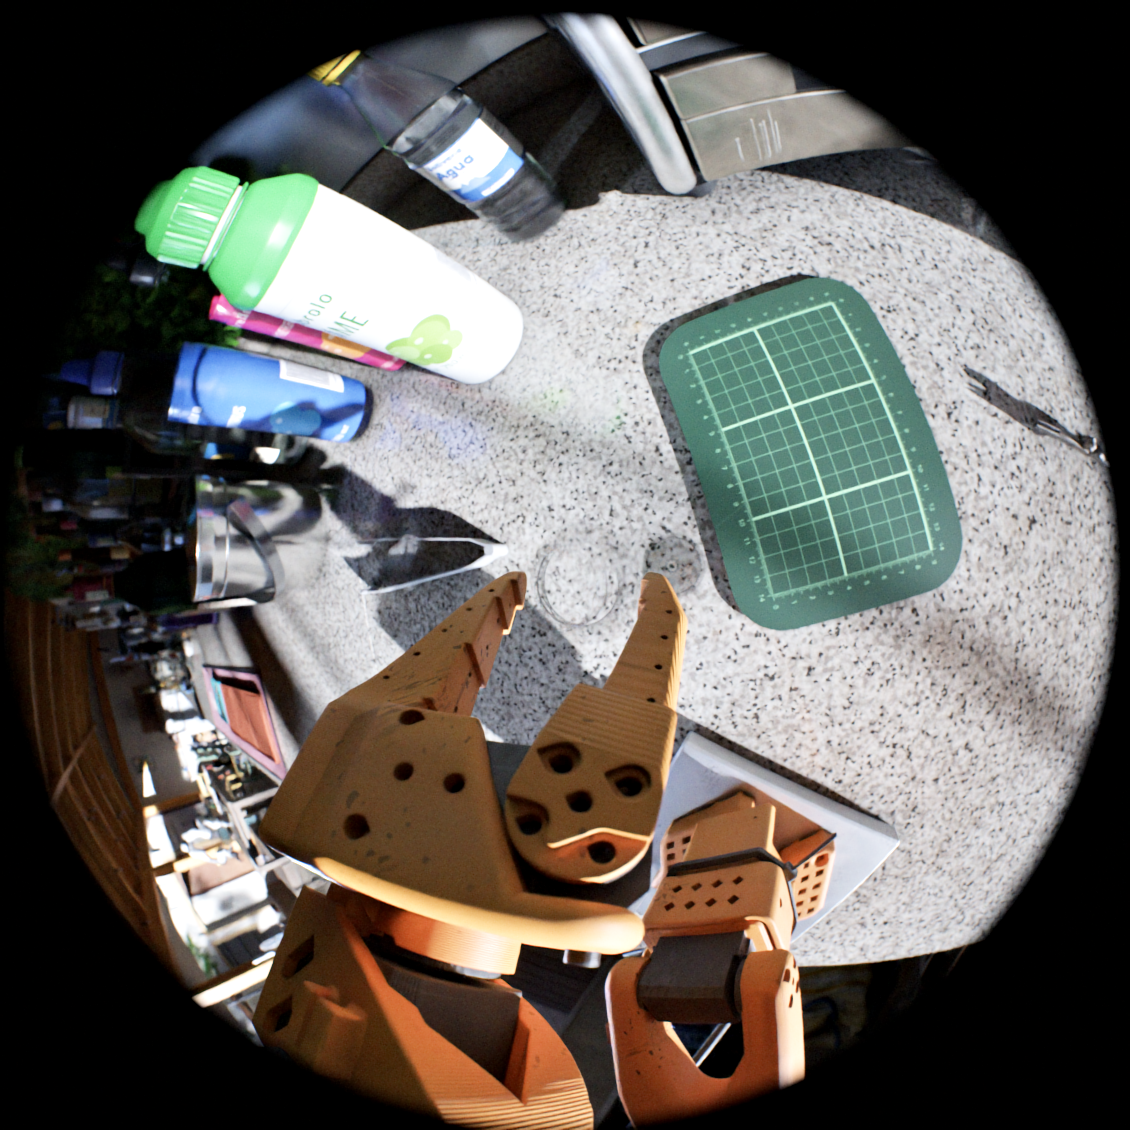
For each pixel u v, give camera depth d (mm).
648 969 85
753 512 186
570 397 237
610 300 217
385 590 321
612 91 92
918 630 145
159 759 4154
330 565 399
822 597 170
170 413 188
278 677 531
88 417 186
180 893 3414
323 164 242
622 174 198
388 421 332
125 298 229
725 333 182
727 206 168
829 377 157
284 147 193
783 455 175
